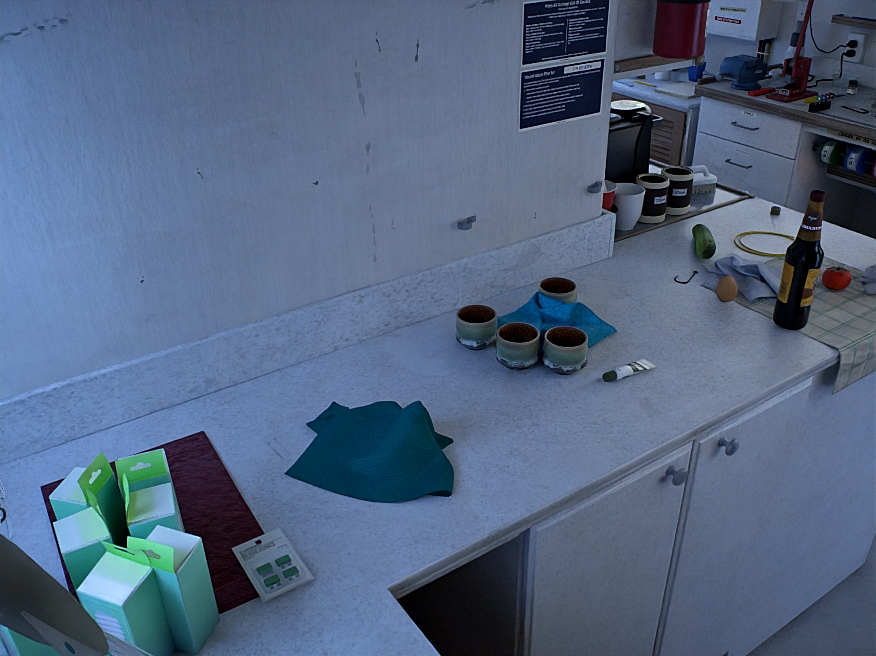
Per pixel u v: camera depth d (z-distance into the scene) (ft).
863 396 5.474
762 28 11.518
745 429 4.498
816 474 5.577
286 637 3.068
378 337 5.050
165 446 4.098
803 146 10.072
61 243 3.763
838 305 5.297
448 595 4.753
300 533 3.559
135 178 3.835
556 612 4.152
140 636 2.746
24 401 3.930
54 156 3.583
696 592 5.081
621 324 5.136
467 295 5.347
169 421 4.310
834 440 5.504
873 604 6.777
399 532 3.555
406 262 4.999
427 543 3.493
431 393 4.499
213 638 3.066
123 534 3.282
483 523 3.594
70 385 4.034
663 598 4.907
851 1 10.652
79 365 4.069
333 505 3.715
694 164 11.469
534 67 4.921
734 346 4.875
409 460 3.876
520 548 3.822
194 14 3.668
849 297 5.396
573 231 5.670
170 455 4.033
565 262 5.760
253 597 3.229
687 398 4.407
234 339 4.473
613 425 4.208
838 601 6.820
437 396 4.472
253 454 4.052
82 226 3.786
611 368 4.688
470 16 4.510
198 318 4.345
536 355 4.646
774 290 5.373
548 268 5.685
